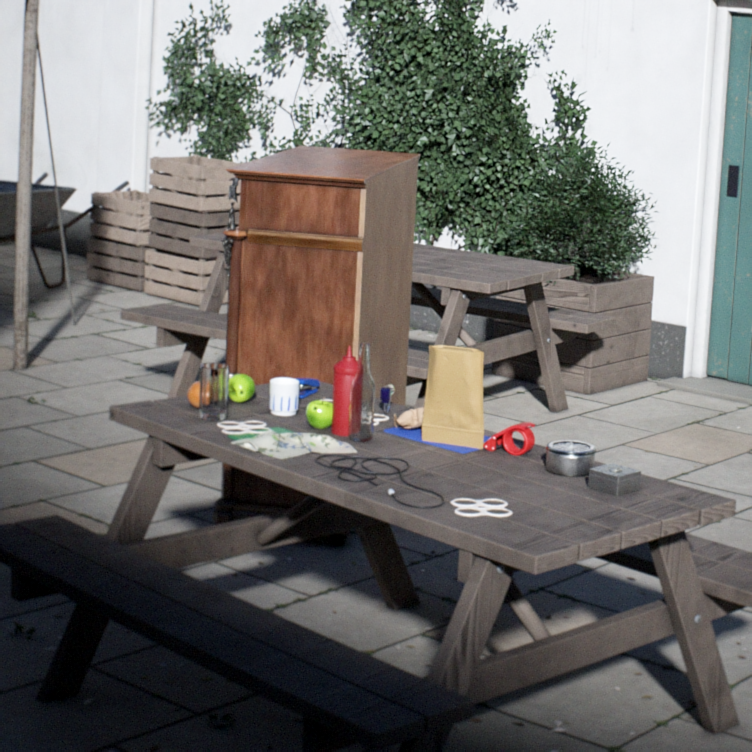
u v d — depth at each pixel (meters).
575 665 4.231
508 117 9.502
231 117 10.740
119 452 7.053
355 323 5.973
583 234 8.847
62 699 4.561
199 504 6.435
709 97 9.004
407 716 3.567
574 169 8.841
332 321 5.982
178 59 11.008
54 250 11.967
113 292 10.589
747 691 4.963
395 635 5.250
